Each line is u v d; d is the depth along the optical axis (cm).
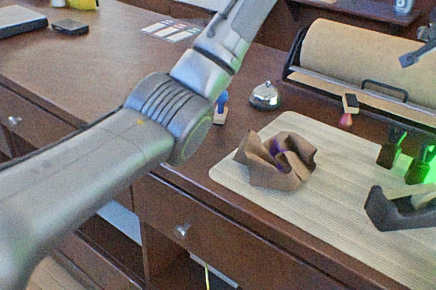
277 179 65.0
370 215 63.5
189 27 140.5
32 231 29.8
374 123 90.3
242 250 70.3
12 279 26.9
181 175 71.8
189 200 73.7
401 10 207.1
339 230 61.6
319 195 68.2
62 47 119.5
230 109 92.6
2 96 109.2
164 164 74.1
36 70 105.3
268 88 91.9
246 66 114.0
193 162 74.9
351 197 68.2
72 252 136.6
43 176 33.7
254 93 92.8
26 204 30.7
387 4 226.1
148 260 103.4
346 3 223.8
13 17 128.2
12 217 29.1
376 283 54.3
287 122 88.2
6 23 123.1
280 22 277.0
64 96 94.1
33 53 114.7
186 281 109.6
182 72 51.3
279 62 117.6
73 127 90.9
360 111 93.4
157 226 86.6
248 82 105.2
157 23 141.9
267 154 70.6
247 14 52.4
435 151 66.4
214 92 52.4
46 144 105.1
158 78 50.2
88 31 132.3
